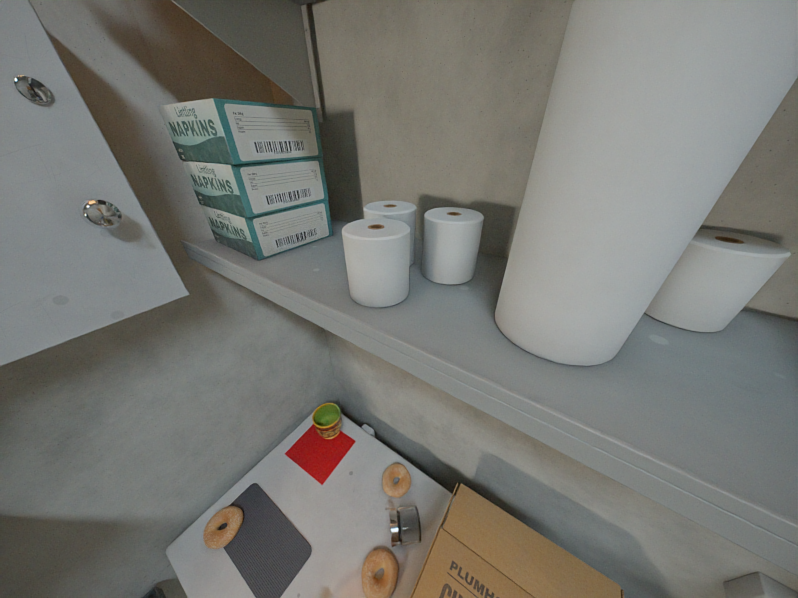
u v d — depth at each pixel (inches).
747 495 5.41
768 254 8.05
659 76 4.67
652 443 6.32
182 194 18.50
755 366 8.39
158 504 24.23
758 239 9.17
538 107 12.20
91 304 13.33
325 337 35.87
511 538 19.25
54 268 11.99
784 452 6.13
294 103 20.29
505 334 9.57
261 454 33.02
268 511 27.16
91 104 14.15
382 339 9.27
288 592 22.45
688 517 5.71
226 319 23.90
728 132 4.82
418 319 10.60
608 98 5.22
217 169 13.52
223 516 26.03
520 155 13.47
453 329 10.05
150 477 22.88
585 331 7.61
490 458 27.15
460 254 12.04
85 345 16.93
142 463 21.99
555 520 25.75
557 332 7.96
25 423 15.89
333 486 29.20
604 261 6.46
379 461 31.41
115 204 12.90
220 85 18.29
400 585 22.77
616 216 5.92
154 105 16.04
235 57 18.47
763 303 11.00
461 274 12.68
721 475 5.73
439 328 10.10
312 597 22.20
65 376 16.64
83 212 11.45
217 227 17.08
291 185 15.53
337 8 15.25
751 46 4.18
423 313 10.95
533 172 7.37
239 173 13.10
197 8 12.37
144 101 15.66
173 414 22.77
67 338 13.02
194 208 19.32
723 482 5.61
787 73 4.46
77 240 12.28
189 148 14.12
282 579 23.00
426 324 10.32
